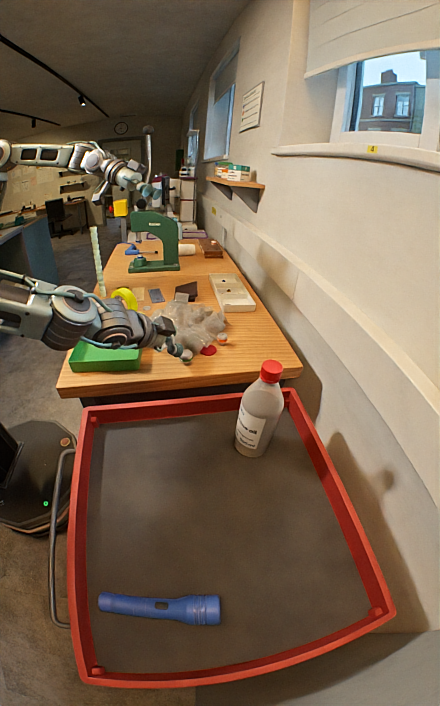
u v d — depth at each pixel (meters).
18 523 0.742
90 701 0.349
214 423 0.525
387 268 0.419
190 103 2.794
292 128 0.677
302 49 0.433
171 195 1.979
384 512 0.453
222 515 0.386
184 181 1.906
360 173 0.420
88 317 0.330
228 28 0.785
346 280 0.545
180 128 4.237
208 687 0.295
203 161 1.946
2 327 0.277
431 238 0.310
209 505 0.398
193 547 0.343
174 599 0.266
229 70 1.135
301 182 0.645
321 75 0.518
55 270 2.766
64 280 2.957
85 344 0.643
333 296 0.543
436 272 0.317
